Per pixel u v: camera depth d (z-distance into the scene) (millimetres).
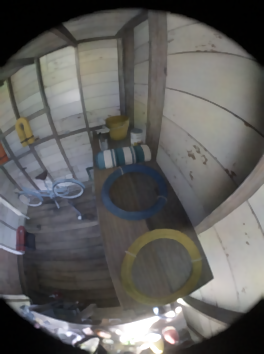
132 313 179
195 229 383
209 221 300
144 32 246
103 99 1310
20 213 1556
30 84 643
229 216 289
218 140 285
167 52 264
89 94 1183
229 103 184
